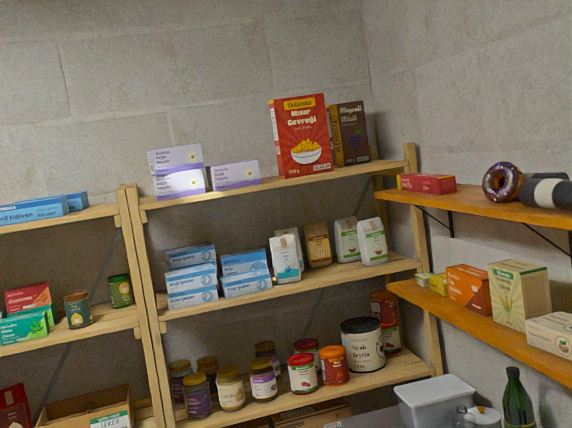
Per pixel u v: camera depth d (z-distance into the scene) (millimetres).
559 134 1495
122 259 2405
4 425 2200
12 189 2296
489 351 2001
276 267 2221
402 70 2265
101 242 2382
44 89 2290
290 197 2536
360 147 2422
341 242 2409
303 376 2243
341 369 2280
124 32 2337
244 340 2544
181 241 2450
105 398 2316
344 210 2594
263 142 2490
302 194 2546
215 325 2513
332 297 2617
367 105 2576
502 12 1632
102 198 2369
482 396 2104
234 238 2498
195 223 2457
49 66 2287
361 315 2653
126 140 2370
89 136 2339
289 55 2484
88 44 2311
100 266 2389
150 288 2041
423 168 2228
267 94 2478
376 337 2361
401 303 2661
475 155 1872
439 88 2017
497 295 1592
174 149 2075
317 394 2238
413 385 2098
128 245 2012
